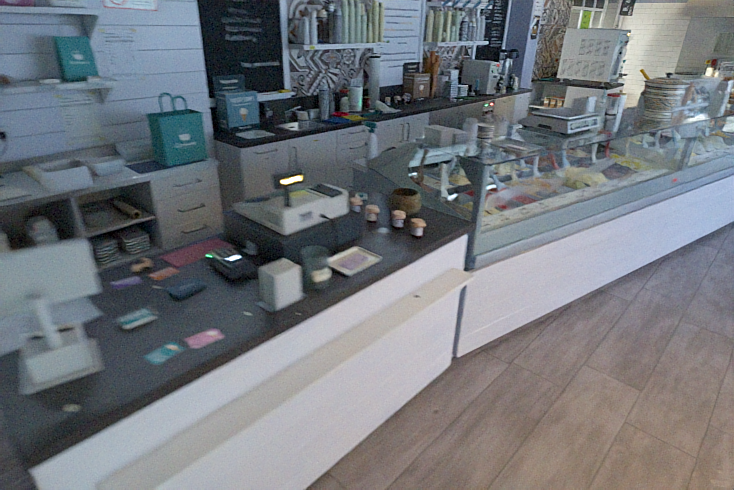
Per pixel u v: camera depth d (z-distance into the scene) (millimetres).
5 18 2487
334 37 4136
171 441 1226
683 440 2151
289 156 3765
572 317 3042
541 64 7732
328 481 1926
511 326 2749
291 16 3956
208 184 3053
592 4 8584
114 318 1387
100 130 2998
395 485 1915
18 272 1023
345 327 1665
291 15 3953
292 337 1469
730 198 4114
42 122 2758
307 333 1518
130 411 1091
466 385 2452
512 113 6355
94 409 1065
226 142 3510
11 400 1085
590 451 2086
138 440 1163
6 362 1203
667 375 2551
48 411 1057
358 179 2953
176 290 1507
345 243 1884
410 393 2241
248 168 3511
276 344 1424
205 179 3025
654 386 2471
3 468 1953
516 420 2241
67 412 1055
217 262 1671
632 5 7026
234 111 3628
